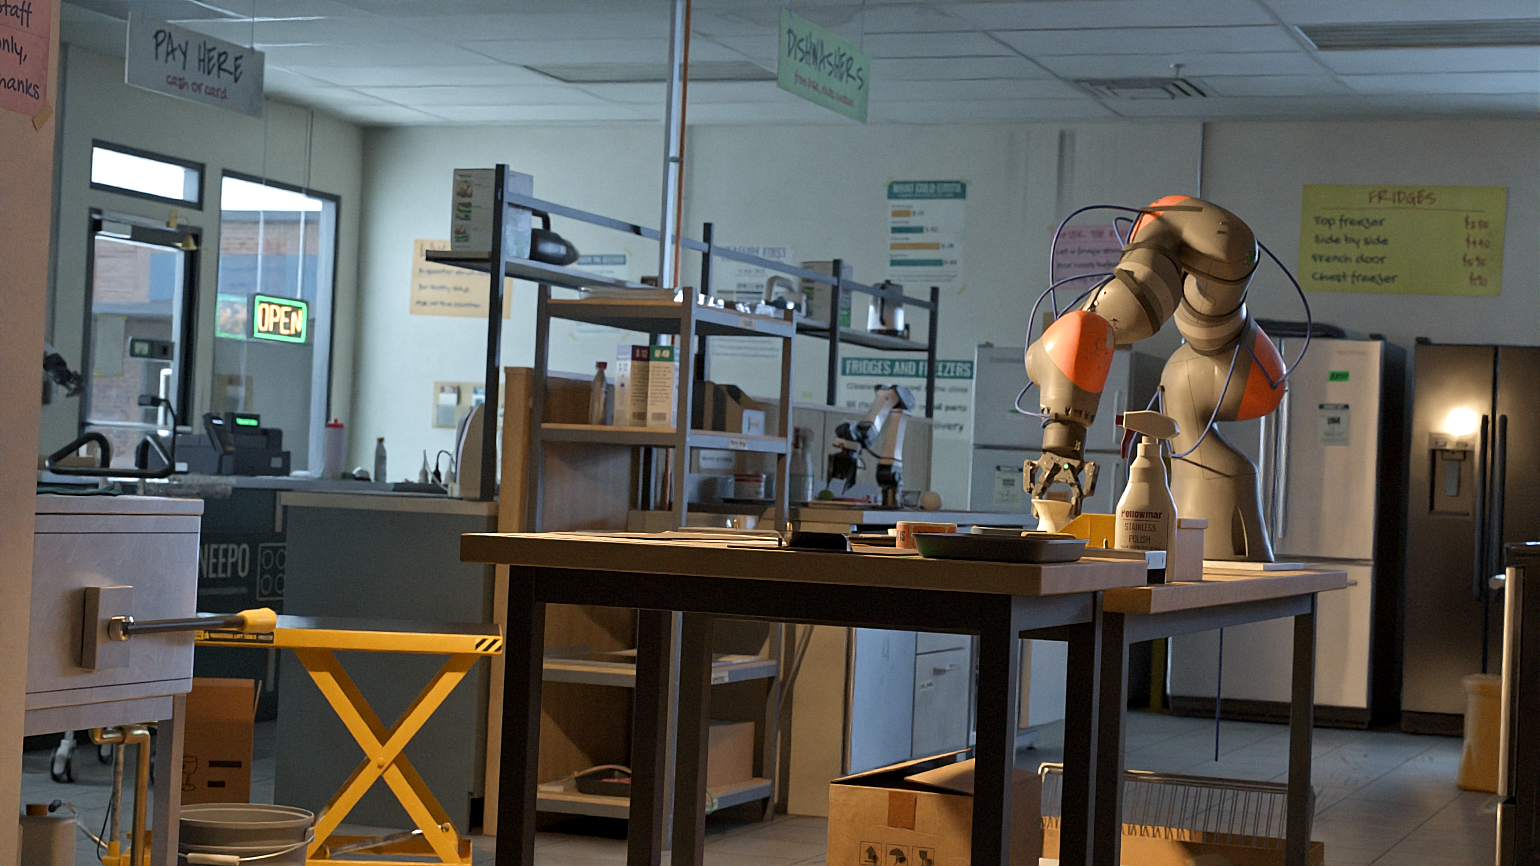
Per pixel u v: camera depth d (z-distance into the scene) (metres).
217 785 6.428
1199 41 10.897
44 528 4.426
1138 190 13.275
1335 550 12.034
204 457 10.133
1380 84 11.799
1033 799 4.927
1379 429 11.998
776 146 13.973
